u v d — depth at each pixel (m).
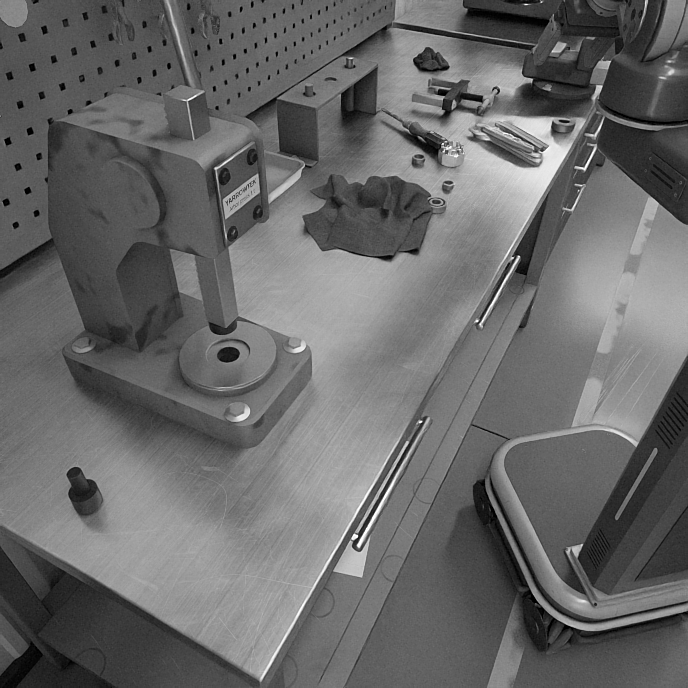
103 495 0.660
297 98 1.173
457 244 1.015
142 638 1.229
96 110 0.577
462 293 0.920
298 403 0.758
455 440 1.595
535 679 1.368
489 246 1.012
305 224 1.036
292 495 0.662
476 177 1.181
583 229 2.698
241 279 0.940
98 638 1.229
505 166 1.215
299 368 0.744
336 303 0.900
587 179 2.818
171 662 1.197
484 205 1.106
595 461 1.491
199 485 0.670
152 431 0.724
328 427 0.731
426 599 1.493
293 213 1.080
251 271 0.955
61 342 0.833
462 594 1.503
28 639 1.358
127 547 0.617
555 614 1.300
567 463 1.485
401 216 1.053
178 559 0.608
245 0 1.208
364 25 1.674
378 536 1.393
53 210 0.654
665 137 0.741
